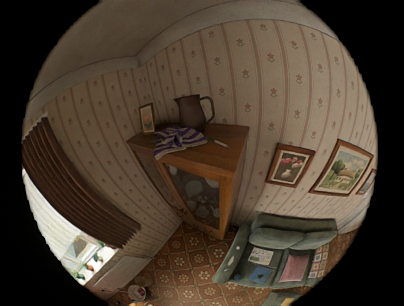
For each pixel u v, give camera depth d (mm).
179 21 225
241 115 487
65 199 175
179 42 372
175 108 690
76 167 334
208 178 342
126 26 128
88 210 338
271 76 296
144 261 740
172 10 130
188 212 826
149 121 596
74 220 198
